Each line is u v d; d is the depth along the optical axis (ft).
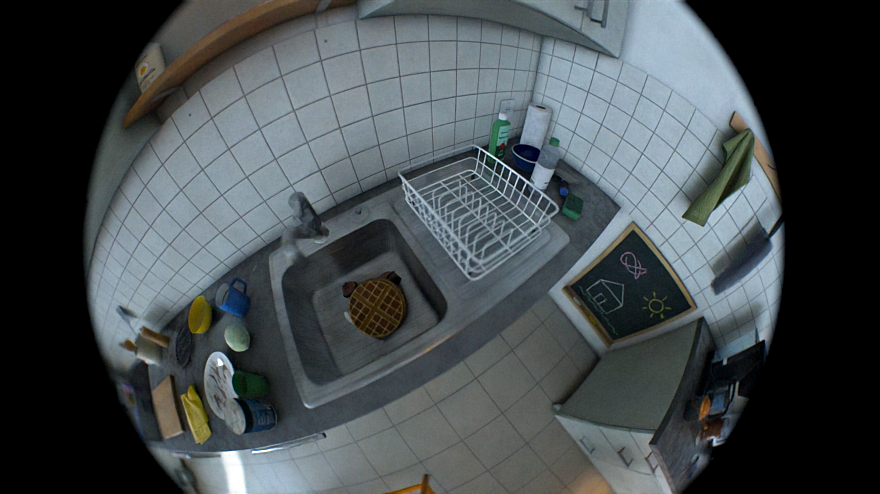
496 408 3.162
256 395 0.923
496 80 1.937
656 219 1.598
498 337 4.010
